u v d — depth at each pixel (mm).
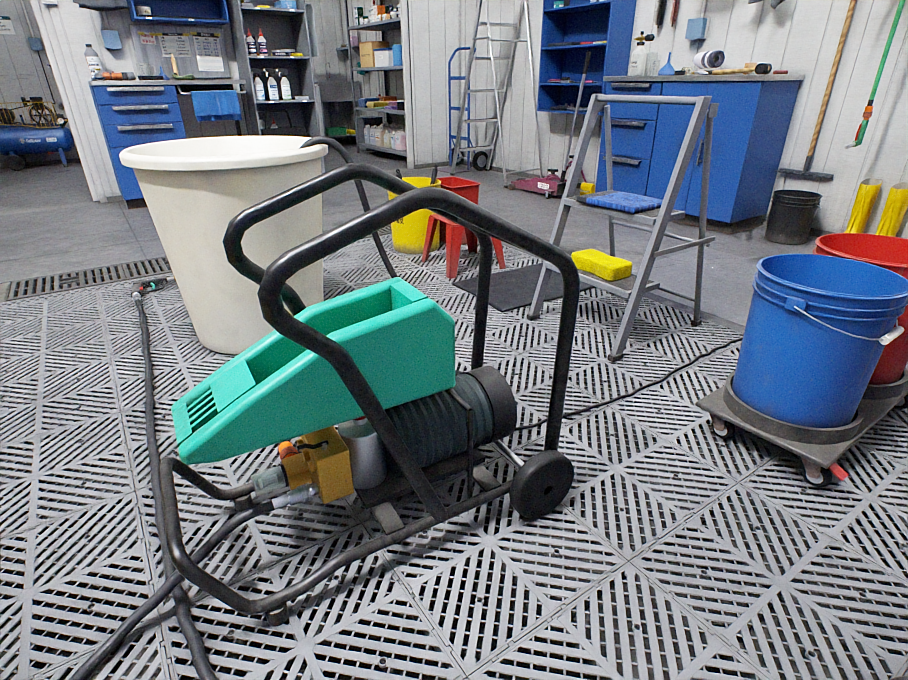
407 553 1108
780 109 2999
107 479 1278
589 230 3324
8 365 1801
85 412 1538
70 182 5064
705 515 1158
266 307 715
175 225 1608
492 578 1017
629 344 1904
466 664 867
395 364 955
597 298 2300
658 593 984
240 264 963
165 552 1053
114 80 3784
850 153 2908
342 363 805
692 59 3492
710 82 3024
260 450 1375
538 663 868
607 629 921
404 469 956
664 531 1118
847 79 2834
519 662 900
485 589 1029
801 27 2946
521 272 2587
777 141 3107
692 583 1004
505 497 1213
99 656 864
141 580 1020
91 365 1792
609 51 3739
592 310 2185
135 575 1029
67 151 6015
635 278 1840
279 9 4063
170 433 1443
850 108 2856
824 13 2843
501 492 1122
